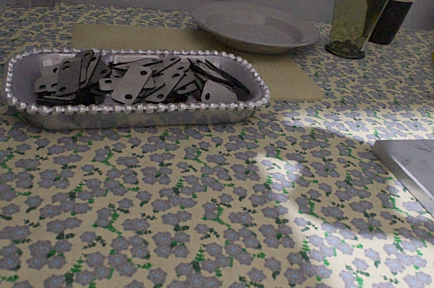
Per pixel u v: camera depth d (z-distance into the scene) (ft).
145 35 2.408
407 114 2.054
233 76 1.930
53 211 1.179
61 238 1.103
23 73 1.623
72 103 1.560
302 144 1.675
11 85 1.483
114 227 1.162
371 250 1.231
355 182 1.508
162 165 1.428
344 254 1.202
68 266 1.033
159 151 1.494
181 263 1.091
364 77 2.386
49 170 1.323
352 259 1.190
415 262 1.216
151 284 1.024
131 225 1.177
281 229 1.250
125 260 1.073
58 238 1.101
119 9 2.778
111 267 1.049
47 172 1.313
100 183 1.306
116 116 1.520
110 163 1.397
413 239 1.298
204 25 2.359
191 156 1.497
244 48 2.338
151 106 1.500
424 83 2.443
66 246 1.083
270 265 1.128
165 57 1.829
